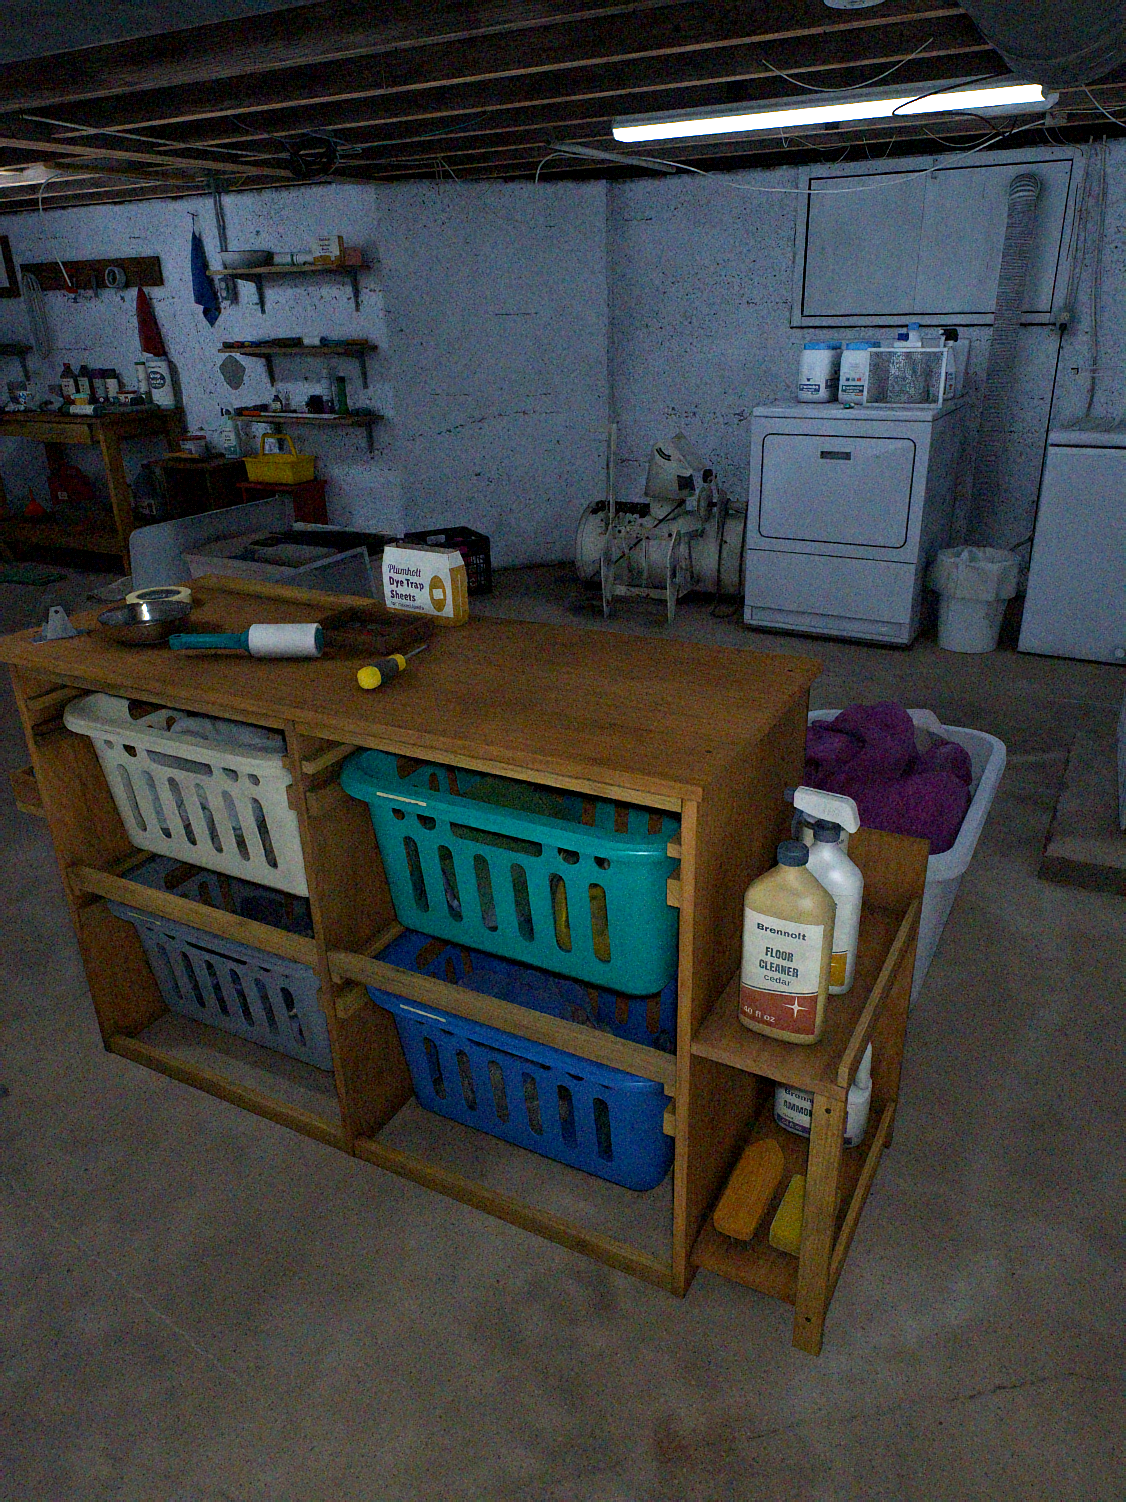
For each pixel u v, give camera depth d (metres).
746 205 4.842
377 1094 1.838
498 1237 1.649
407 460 5.243
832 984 1.417
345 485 5.443
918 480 3.935
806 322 4.898
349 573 4.116
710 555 4.791
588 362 5.360
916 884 1.588
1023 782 3.090
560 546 5.699
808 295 4.843
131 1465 1.341
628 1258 1.566
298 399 5.392
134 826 1.881
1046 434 4.541
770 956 1.300
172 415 5.733
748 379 5.130
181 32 2.490
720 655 1.575
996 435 4.532
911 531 4.015
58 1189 1.764
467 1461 1.333
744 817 1.391
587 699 1.420
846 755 2.086
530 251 5.085
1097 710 3.587
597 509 5.099
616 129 3.252
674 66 2.767
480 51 2.585
